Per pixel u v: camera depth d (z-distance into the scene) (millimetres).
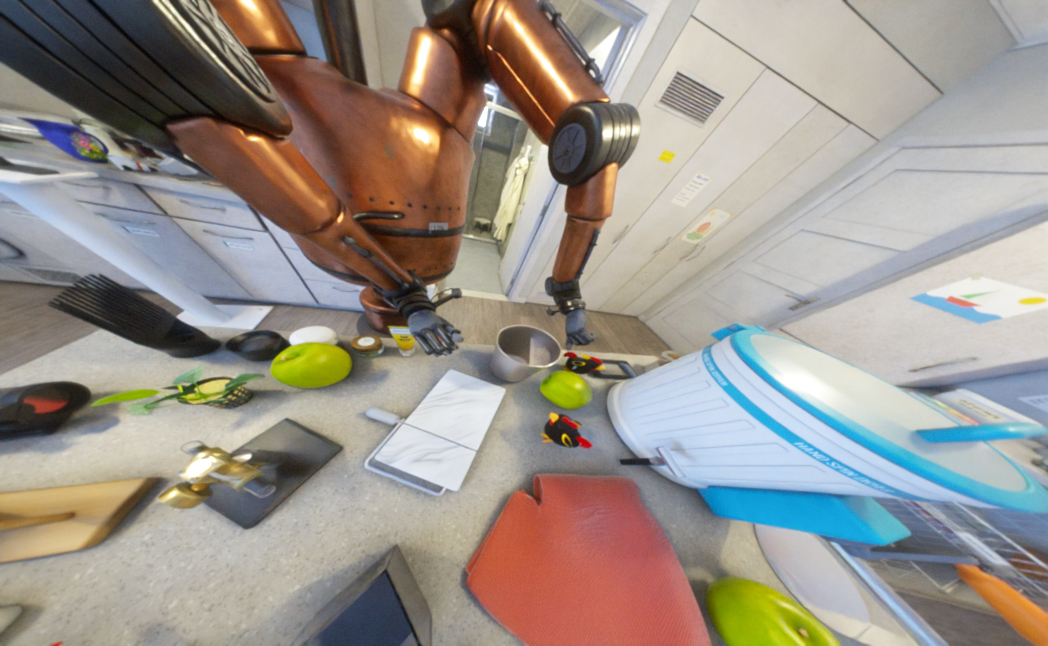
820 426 193
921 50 992
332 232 206
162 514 205
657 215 1602
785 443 217
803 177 1442
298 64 217
